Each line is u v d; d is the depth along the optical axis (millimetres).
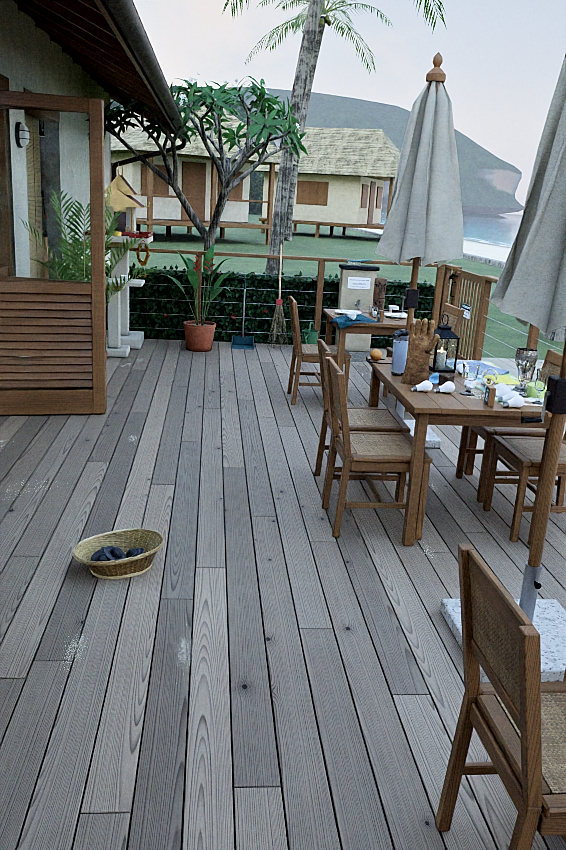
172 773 2263
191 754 2344
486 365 4613
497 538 4029
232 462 4939
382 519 4184
